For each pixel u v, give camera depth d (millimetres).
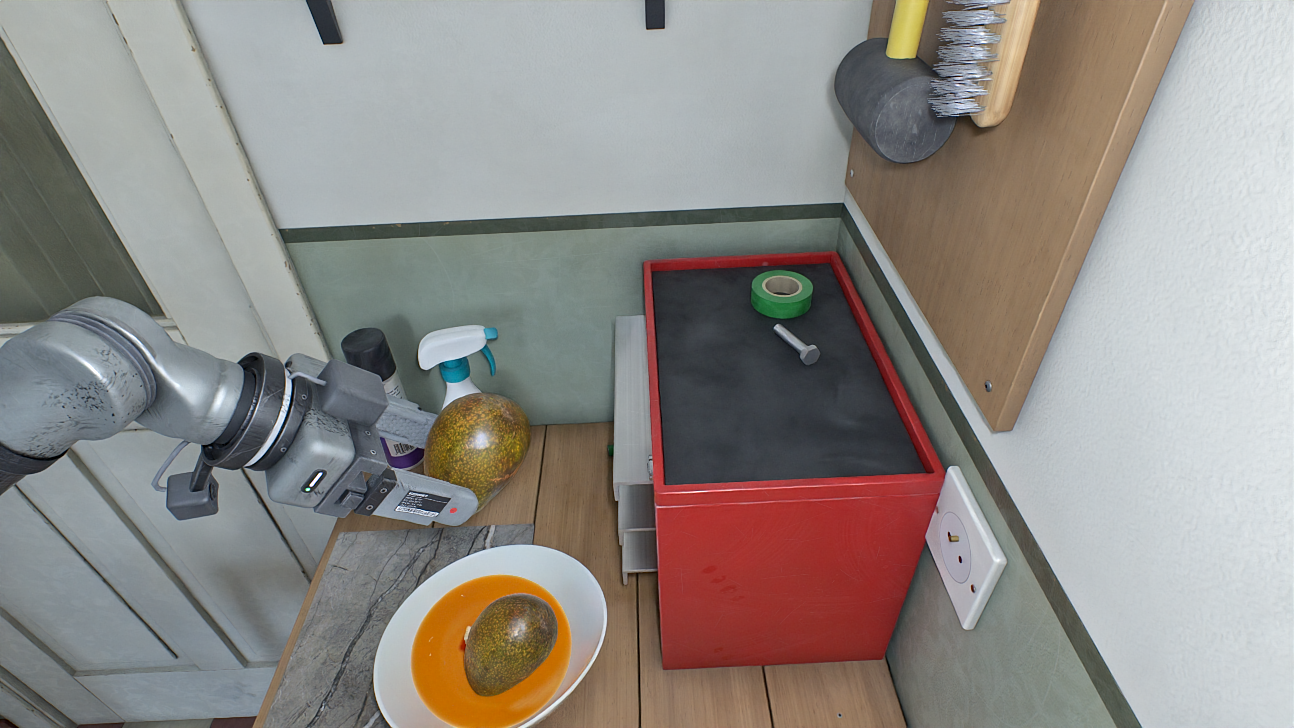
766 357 639
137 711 1480
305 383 408
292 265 781
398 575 768
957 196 448
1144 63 280
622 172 725
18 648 1305
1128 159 312
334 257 778
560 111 682
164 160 714
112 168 717
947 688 537
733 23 636
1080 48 318
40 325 323
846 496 512
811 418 573
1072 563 369
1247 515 258
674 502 510
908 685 622
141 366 342
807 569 571
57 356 315
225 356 878
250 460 389
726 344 656
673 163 720
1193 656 288
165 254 783
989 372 417
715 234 774
